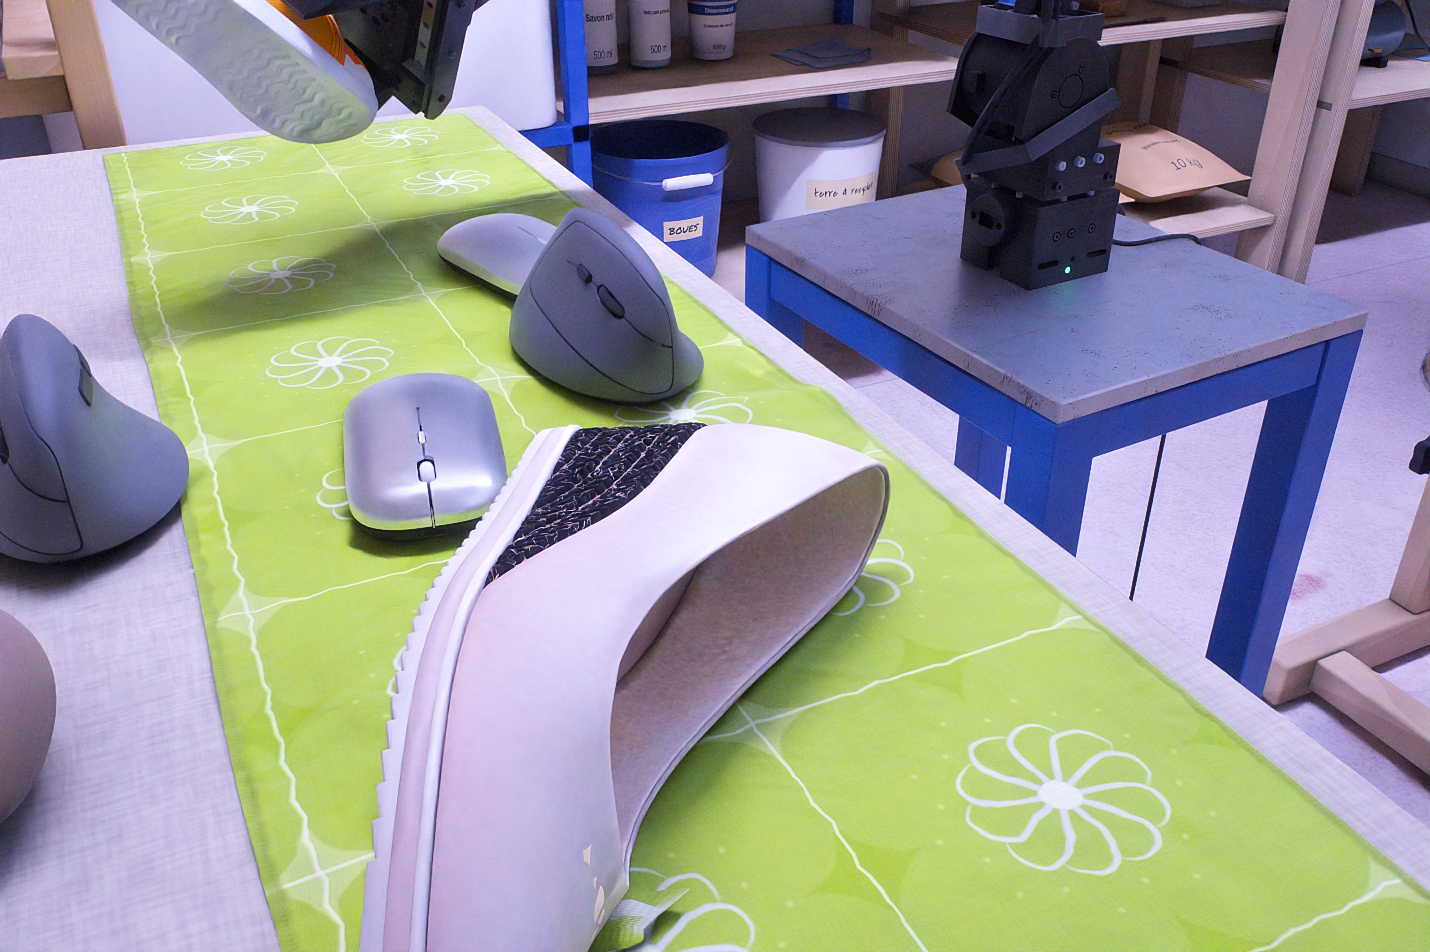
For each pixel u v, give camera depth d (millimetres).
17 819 332
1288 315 926
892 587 422
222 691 375
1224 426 2220
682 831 327
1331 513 1970
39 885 313
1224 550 1880
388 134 910
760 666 374
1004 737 358
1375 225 3144
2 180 817
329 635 399
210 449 503
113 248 707
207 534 449
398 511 435
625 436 398
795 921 302
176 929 301
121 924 303
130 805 337
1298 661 1535
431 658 263
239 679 380
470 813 236
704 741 357
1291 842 324
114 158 857
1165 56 2893
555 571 303
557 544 321
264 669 384
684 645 388
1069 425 818
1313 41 2427
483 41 1688
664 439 390
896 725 363
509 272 625
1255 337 892
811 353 2486
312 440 510
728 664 378
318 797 338
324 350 585
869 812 333
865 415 532
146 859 320
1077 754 352
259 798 338
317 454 500
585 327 526
